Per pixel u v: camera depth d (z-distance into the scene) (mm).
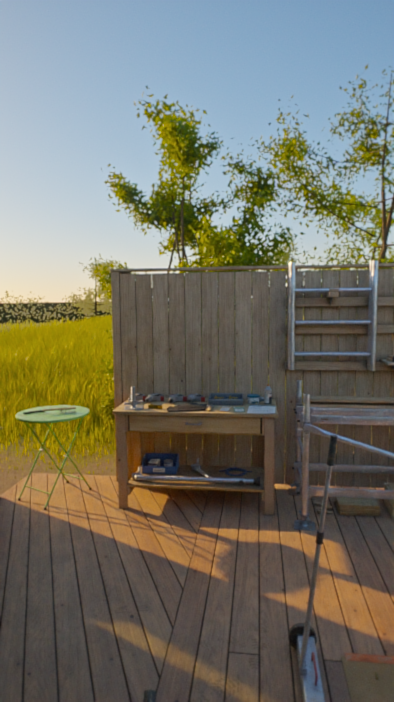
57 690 2142
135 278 4357
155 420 3837
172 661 2254
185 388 4386
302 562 3102
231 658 2269
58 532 3544
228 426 3767
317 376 4222
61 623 2531
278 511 3864
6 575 3059
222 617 2567
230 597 2740
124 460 3902
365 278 4091
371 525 3604
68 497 4186
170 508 3939
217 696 2051
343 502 3823
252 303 4232
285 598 2792
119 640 2398
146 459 4355
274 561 3117
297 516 3774
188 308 4306
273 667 2211
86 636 2431
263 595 2756
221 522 3680
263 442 4340
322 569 3017
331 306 4149
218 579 2920
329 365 4155
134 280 4344
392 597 2724
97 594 2781
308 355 4069
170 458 4333
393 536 3432
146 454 4350
